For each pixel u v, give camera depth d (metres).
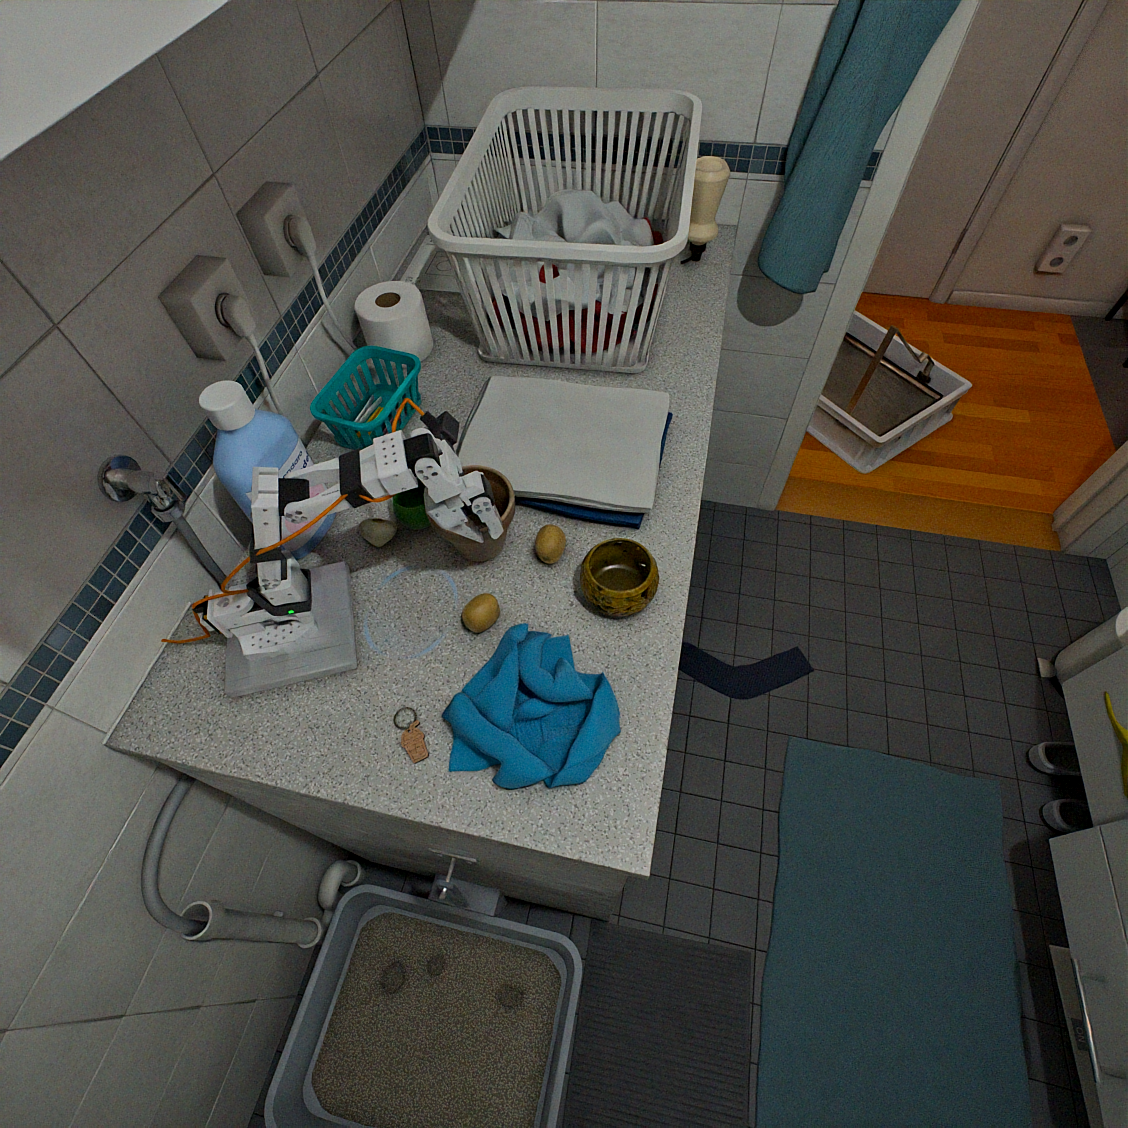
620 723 0.725
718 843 1.475
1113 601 1.775
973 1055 1.238
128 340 0.682
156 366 0.723
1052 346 2.371
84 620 0.686
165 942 0.903
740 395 1.652
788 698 1.661
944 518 1.950
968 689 1.651
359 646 0.793
